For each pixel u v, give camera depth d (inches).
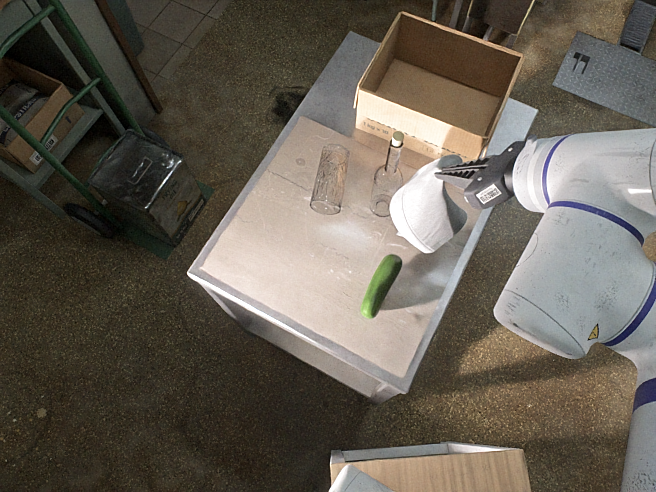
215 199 78.89
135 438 66.27
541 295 18.97
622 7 93.44
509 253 75.81
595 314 18.77
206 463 65.21
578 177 20.21
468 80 48.70
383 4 93.49
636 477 15.67
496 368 69.69
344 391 68.51
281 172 45.87
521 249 76.05
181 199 70.19
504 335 71.34
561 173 21.39
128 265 74.91
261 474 64.76
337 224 44.03
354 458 60.61
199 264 42.71
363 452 60.86
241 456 65.52
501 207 78.57
